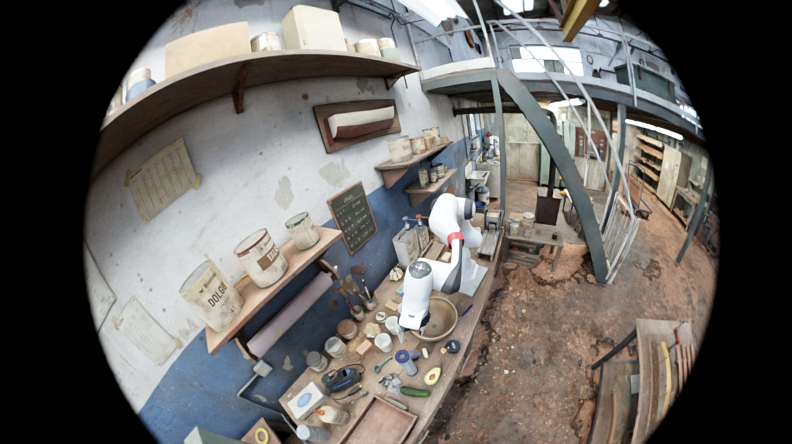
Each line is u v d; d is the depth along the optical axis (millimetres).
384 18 946
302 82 693
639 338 415
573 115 4132
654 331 346
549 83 1322
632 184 2100
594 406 574
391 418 633
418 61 1414
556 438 554
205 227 490
